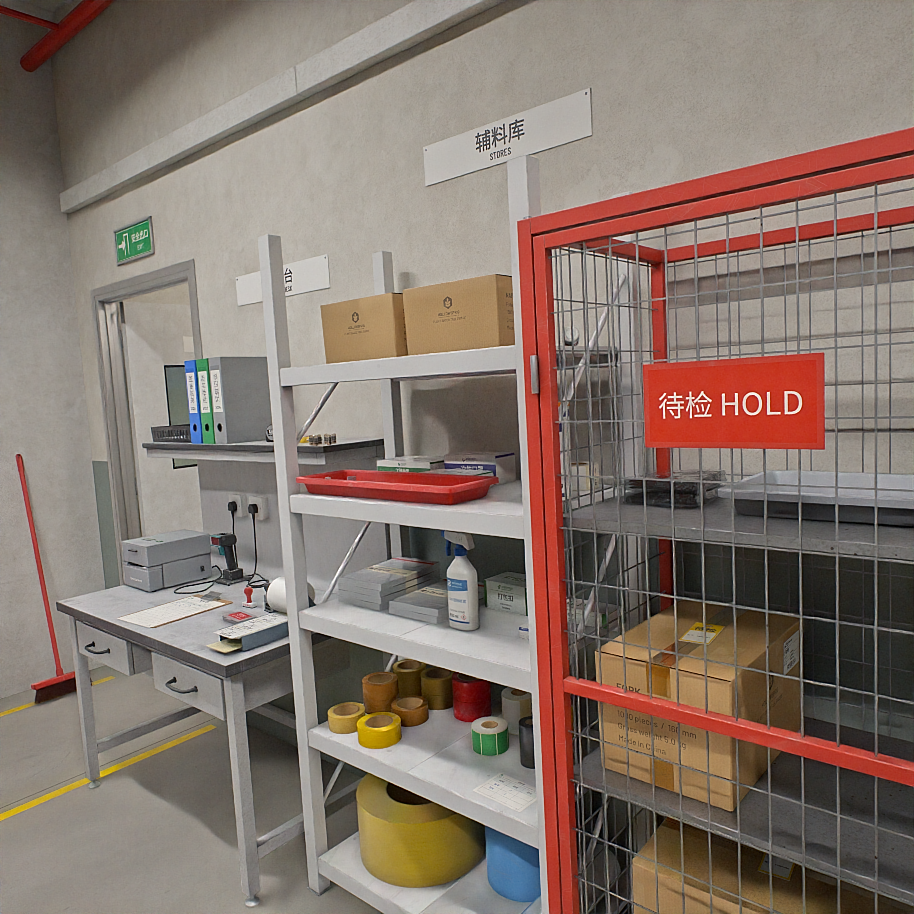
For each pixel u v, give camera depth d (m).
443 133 2.230
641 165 1.828
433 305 1.826
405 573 2.153
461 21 2.130
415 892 1.997
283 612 2.337
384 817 2.032
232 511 3.010
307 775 2.153
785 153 1.608
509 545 2.234
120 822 2.622
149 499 4.072
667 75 1.760
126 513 4.014
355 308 2.016
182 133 3.087
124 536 4.020
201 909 2.149
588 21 1.879
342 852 2.189
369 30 2.317
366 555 2.562
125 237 3.599
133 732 2.984
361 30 2.340
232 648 2.121
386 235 2.435
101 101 3.623
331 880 2.138
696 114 1.725
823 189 1.005
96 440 4.086
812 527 1.179
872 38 1.479
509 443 2.193
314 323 2.730
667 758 1.359
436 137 2.250
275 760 3.008
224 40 2.906
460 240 2.232
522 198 1.445
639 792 1.366
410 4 2.196
